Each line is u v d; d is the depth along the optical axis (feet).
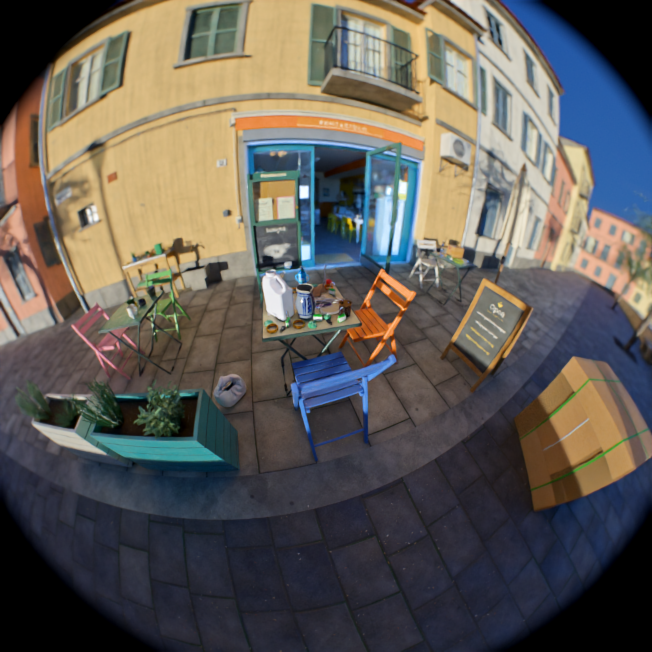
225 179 8.063
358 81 5.077
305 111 6.601
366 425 3.726
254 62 4.233
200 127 5.771
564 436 1.724
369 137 8.187
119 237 6.983
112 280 7.987
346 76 4.752
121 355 5.223
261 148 7.685
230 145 7.025
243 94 5.320
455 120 7.296
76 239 5.240
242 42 3.066
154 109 3.908
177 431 1.951
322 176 32.510
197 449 2.123
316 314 3.822
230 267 10.963
